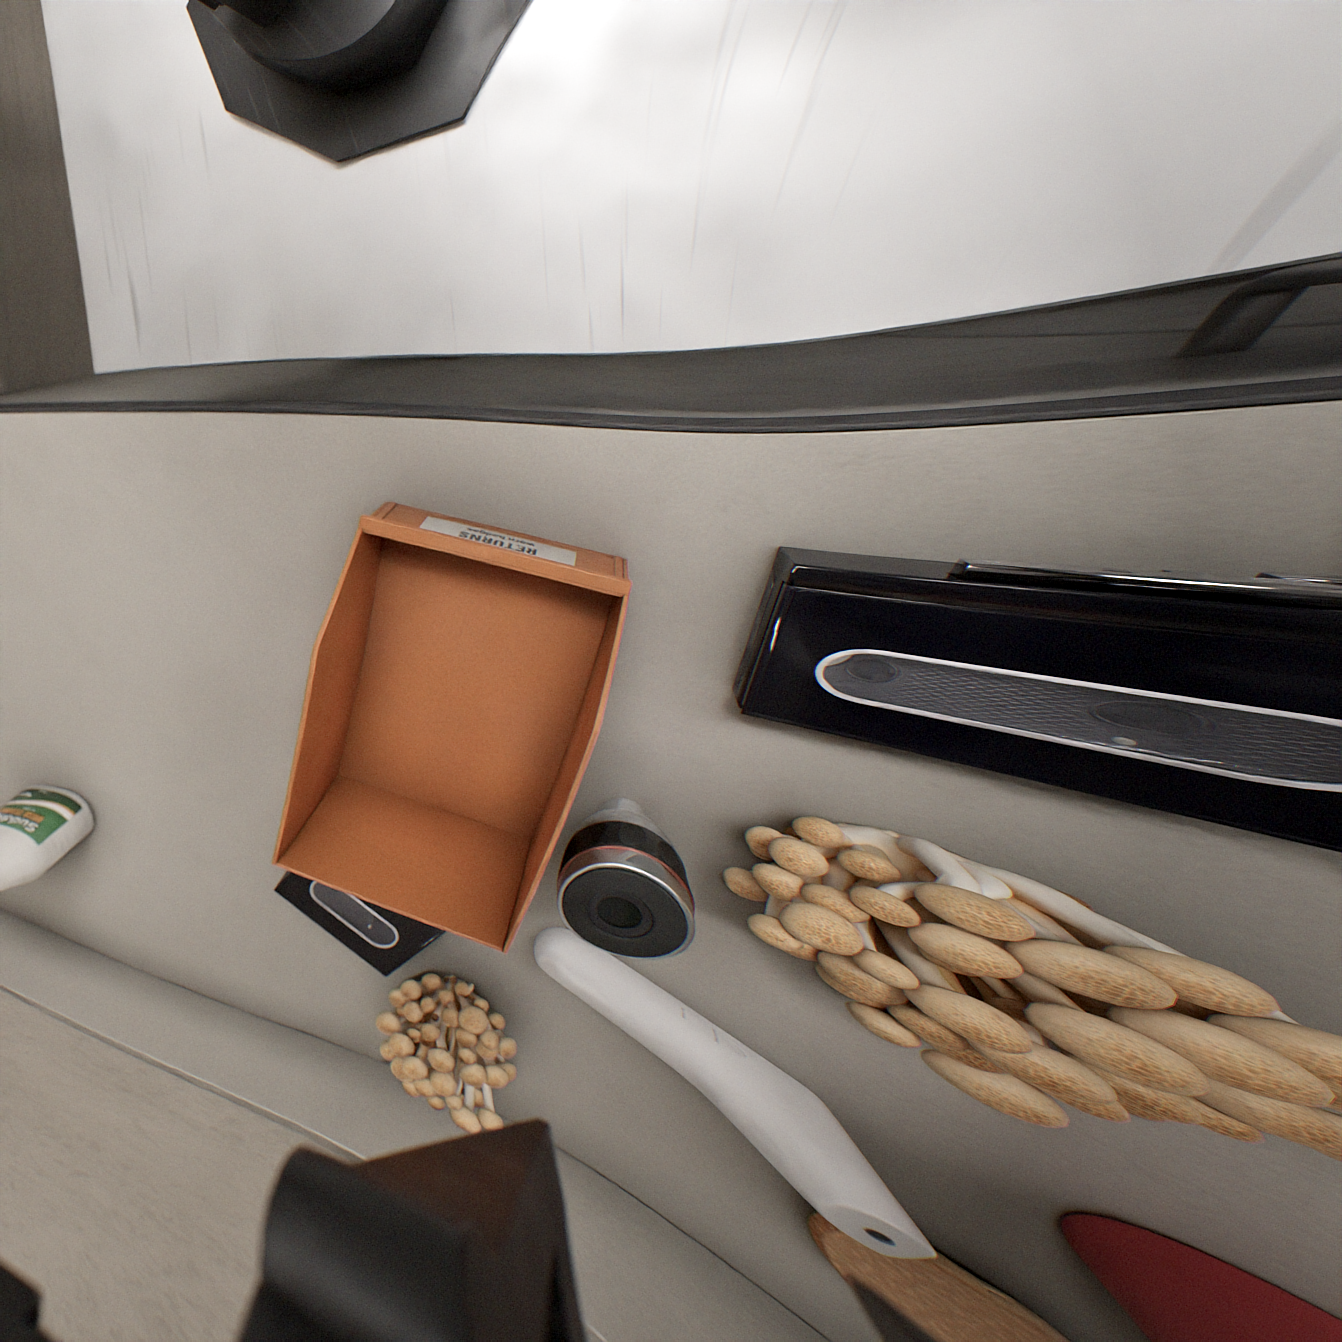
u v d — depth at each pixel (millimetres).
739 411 424
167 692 597
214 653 560
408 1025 511
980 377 436
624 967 417
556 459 377
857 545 305
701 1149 428
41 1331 71
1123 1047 273
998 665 277
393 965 497
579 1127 471
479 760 448
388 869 425
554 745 413
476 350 427
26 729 710
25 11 1052
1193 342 409
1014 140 290
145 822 653
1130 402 272
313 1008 596
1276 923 297
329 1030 592
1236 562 271
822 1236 394
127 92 512
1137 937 295
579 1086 462
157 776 628
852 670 306
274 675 533
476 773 451
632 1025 404
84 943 761
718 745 357
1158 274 286
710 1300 431
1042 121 287
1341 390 258
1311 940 296
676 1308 427
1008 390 387
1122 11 279
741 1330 424
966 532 290
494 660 427
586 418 367
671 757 373
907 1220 355
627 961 418
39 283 1151
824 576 292
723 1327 424
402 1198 73
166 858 650
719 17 314
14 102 1061
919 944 290
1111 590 265
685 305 347
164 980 701
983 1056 294
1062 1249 361
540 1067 476
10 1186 515
